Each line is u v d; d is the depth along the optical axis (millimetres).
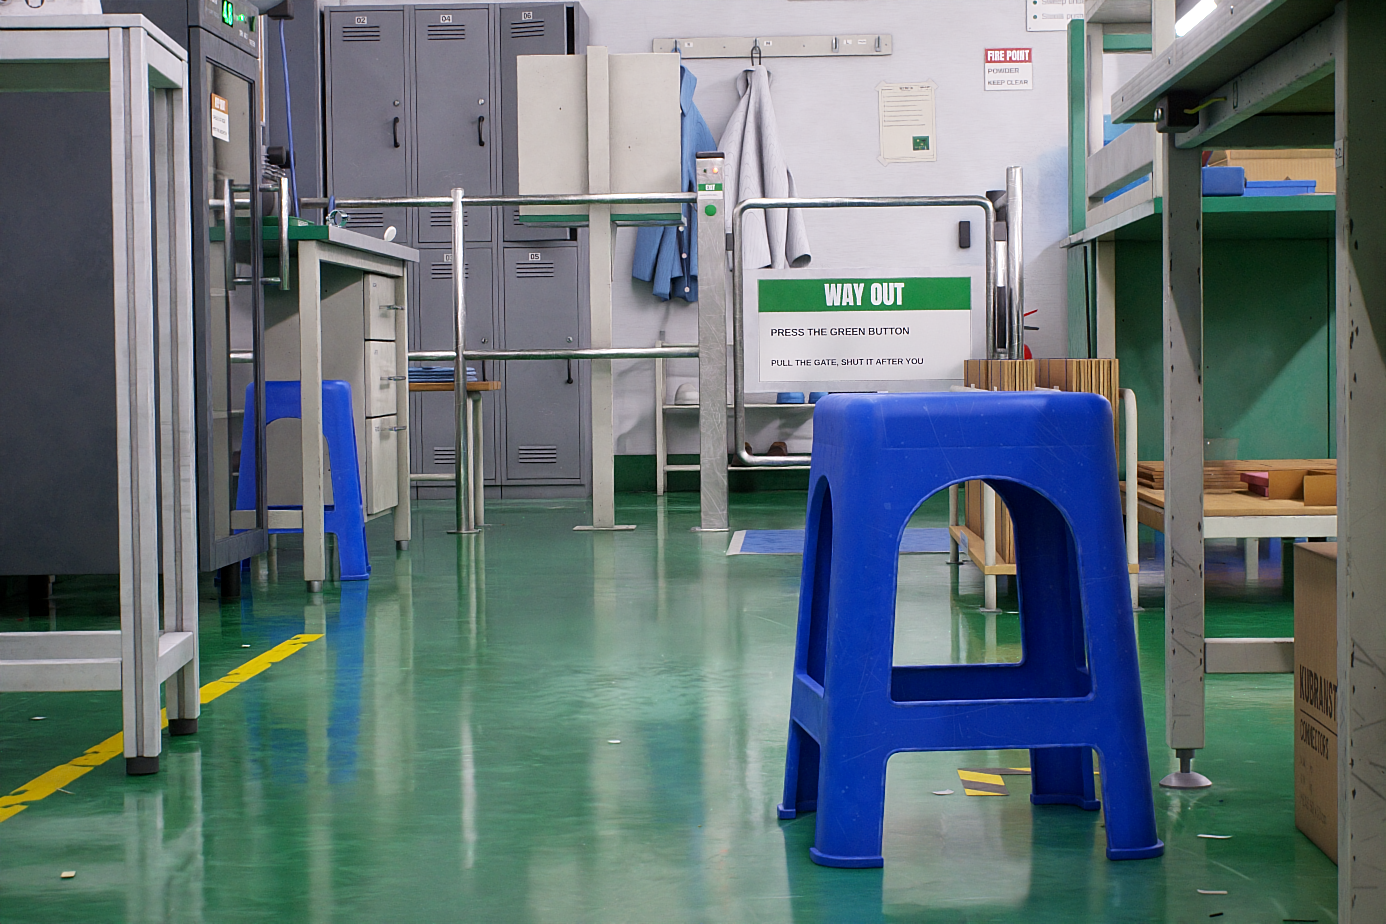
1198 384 3055
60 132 5240
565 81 7893
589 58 7847
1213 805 2957
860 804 2623
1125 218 5622
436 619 5212
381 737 3576
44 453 5265
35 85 3577
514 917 2406
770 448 10017
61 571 5272
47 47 3232
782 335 7802
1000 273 8441
